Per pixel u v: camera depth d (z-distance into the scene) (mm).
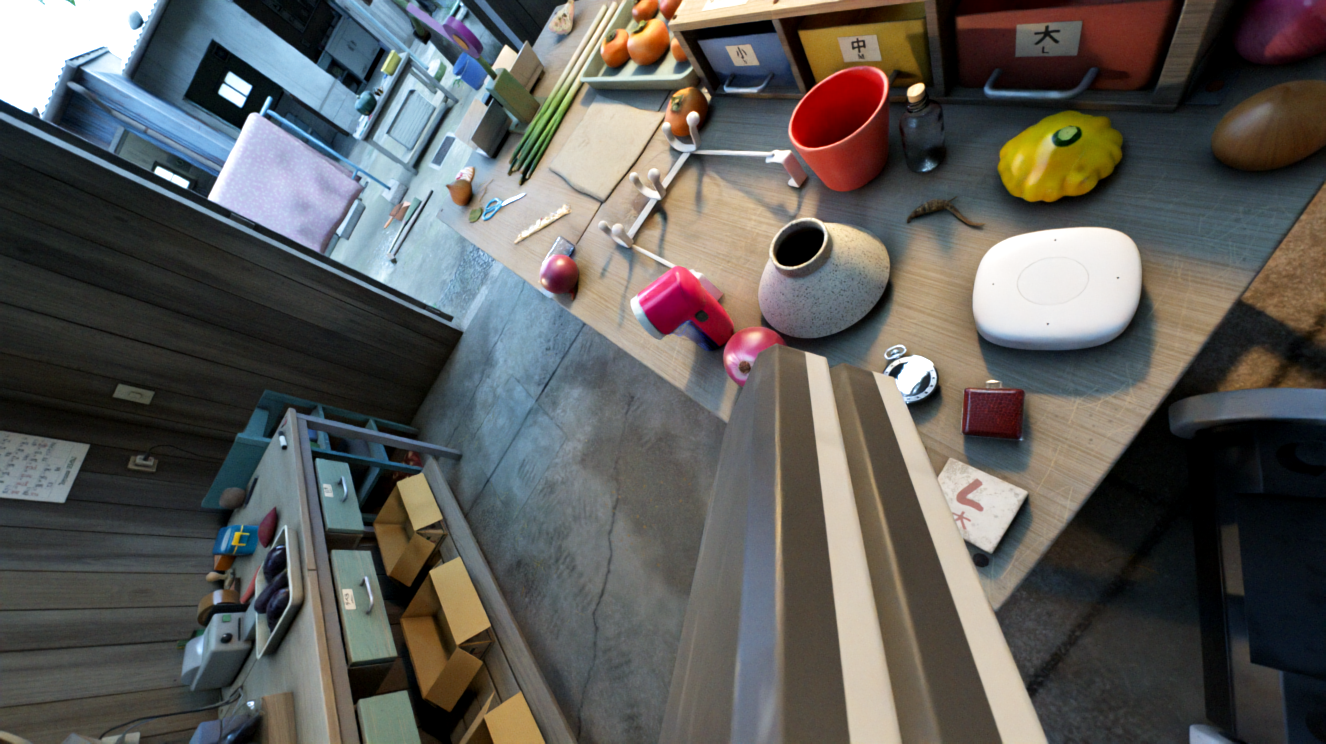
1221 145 336
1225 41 373
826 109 536
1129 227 377
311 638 1034
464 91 4331
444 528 1934
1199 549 716
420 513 1882
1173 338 340
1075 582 853
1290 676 560
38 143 1486
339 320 2311
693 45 693
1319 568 583
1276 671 569
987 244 441
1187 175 363
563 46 1243
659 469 1539
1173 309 345
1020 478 371
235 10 5663
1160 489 821
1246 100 328
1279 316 793
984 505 370
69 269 1664
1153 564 798
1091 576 842
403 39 6778
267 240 2014
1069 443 359
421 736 1547
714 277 645
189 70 5666
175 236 1801
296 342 2239
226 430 2230
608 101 981
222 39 5713
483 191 1269
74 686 1132
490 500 2066
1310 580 584
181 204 1769
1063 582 863
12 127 1438
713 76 740
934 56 467
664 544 1436
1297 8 307
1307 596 582
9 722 1007
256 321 2099
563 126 1088
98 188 1616
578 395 1915
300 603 1114
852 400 53
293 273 2100
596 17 1125
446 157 4025
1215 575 662
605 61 987
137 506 1666
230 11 5641
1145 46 359
